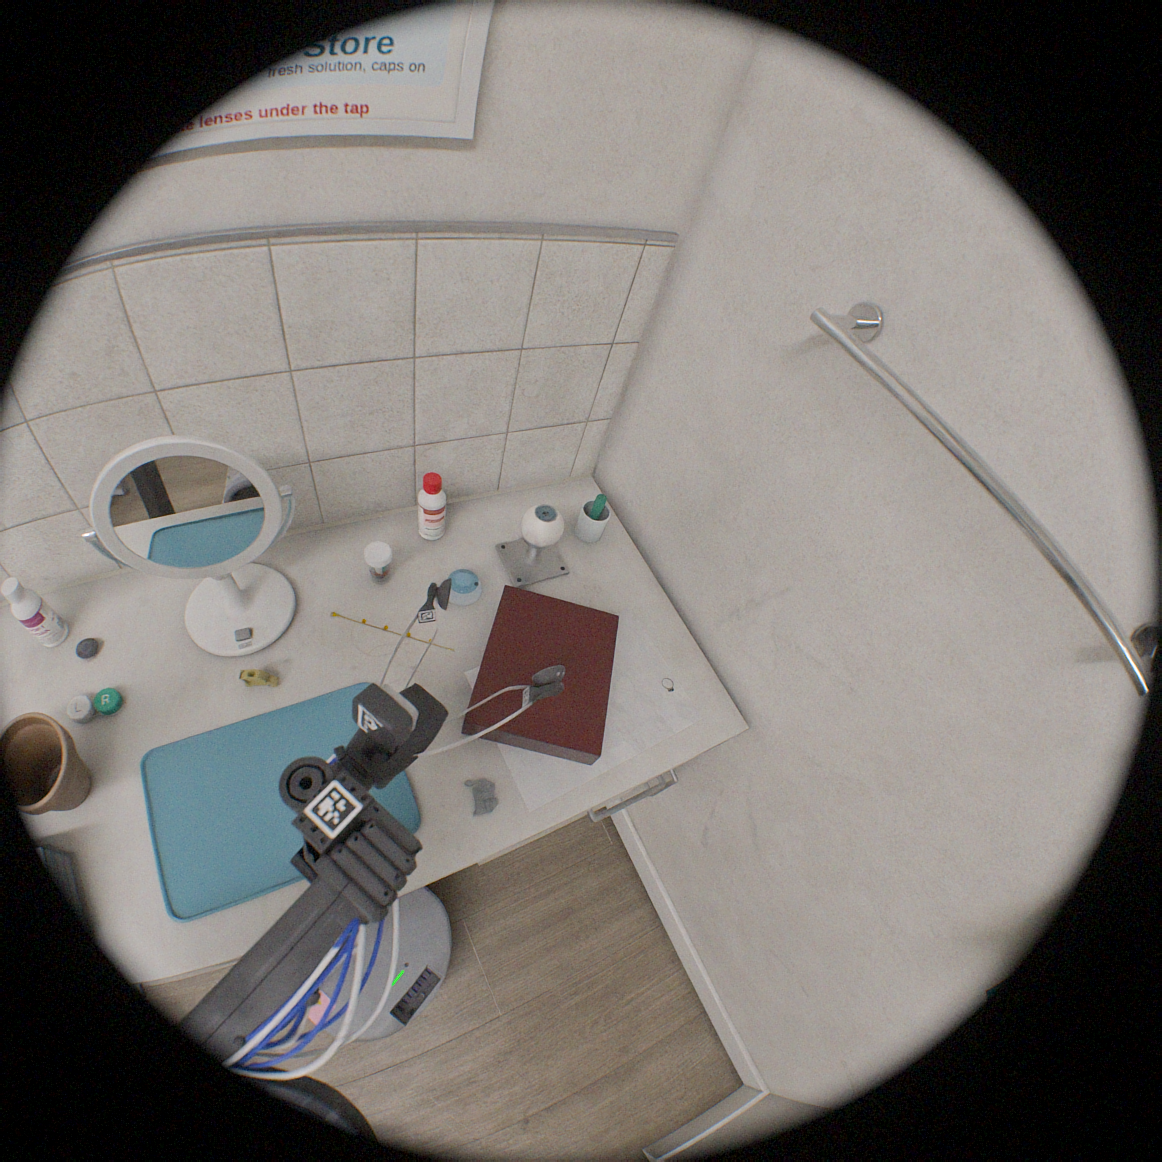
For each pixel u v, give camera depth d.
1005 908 0.474
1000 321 0.379
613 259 0.642
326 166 0.430
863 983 0.692
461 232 0.534
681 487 0.815
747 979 0.987
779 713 0.744
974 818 0.501
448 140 0.457
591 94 0.469
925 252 0.415
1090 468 0.347
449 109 0.423
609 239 0.616
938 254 0.406
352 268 0.515
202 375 0.530
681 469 0.804
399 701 0.449
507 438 0.833
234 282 0.470
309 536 0.794
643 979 1.180
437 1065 0.990
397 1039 1.003
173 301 0.454
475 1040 1.036
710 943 1.093
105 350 0.453
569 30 0.405
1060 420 0.360
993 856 0.485
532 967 1.148
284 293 0.503
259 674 0.631
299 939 0.315
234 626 0.667
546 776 0.674
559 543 0.900
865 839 0.646
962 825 0.516
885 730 0.587
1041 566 0.401
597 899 1.266
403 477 0.803
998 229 0.352
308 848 0.392
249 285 0.479
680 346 0.736
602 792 0.678
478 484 0.894
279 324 0.527
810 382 0.566
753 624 0.748
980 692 0.475
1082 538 0.366
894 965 0.632
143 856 0.510
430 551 0.830
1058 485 0.374
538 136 0.487
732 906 0.977
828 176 0.470
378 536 0.824
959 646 0.486
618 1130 0.972
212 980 0.971
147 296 0.436
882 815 0.614
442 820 0.616
